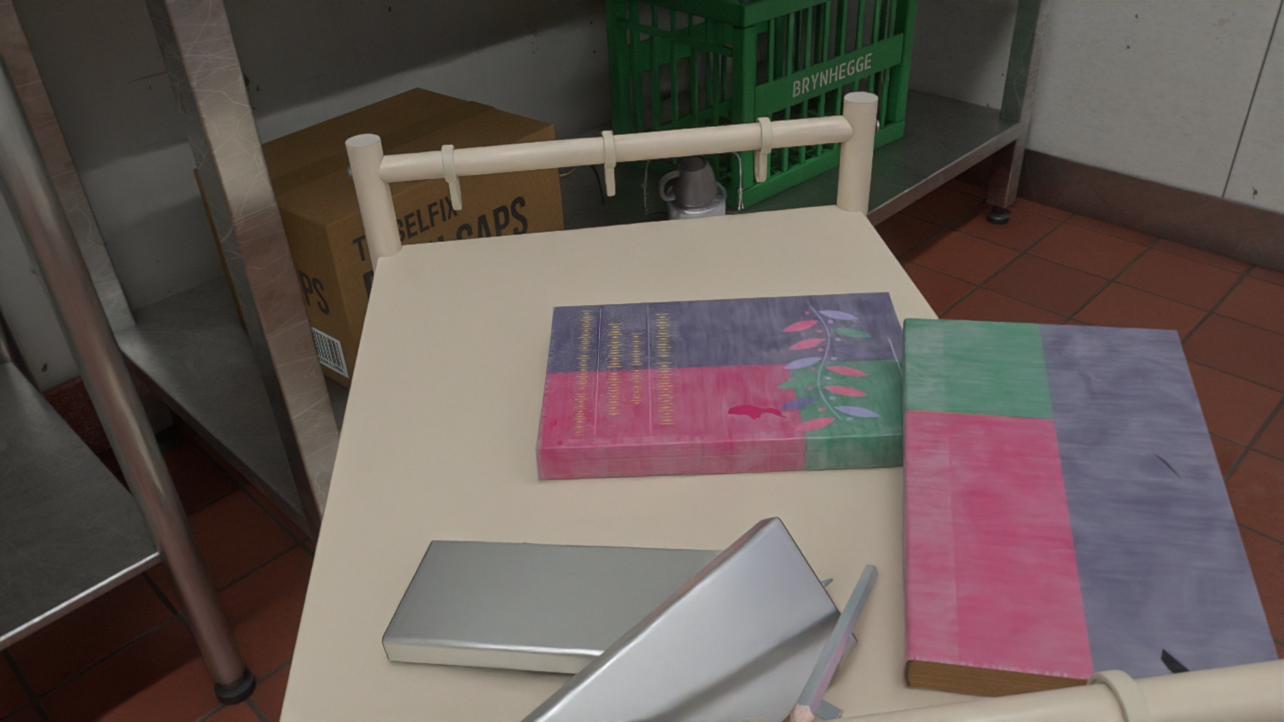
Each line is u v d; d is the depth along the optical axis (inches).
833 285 27.57
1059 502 17.92
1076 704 12.62
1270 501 47.57
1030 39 65.18
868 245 29.43
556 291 28.00
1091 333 21.09
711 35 67.43
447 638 16.85
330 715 16.55
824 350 23.33
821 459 20.90
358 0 56.59
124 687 41.52
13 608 34.23
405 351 25.76
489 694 16.75
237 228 30.13
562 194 61.76
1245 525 46.33
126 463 33.59
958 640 16.08
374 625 18.13
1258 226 65.00
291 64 55.13
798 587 16.16
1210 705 12.62
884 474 20.93
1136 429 19.01
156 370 47.19
